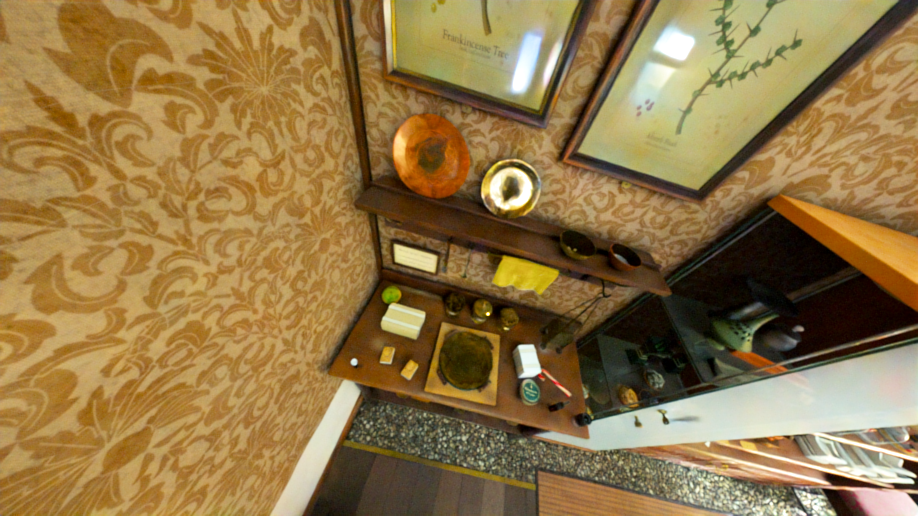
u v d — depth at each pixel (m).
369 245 0.913
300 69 0.419
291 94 0.417
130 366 0.299
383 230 0.902
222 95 0.317
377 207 0.598
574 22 0.413
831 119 0.465
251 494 0.611
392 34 0.466
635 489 1.405
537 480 1.323
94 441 0.286
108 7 0.214
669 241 0.719
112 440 0.303
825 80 0.412
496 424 1.242
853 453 1.087
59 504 0.269
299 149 0.466
